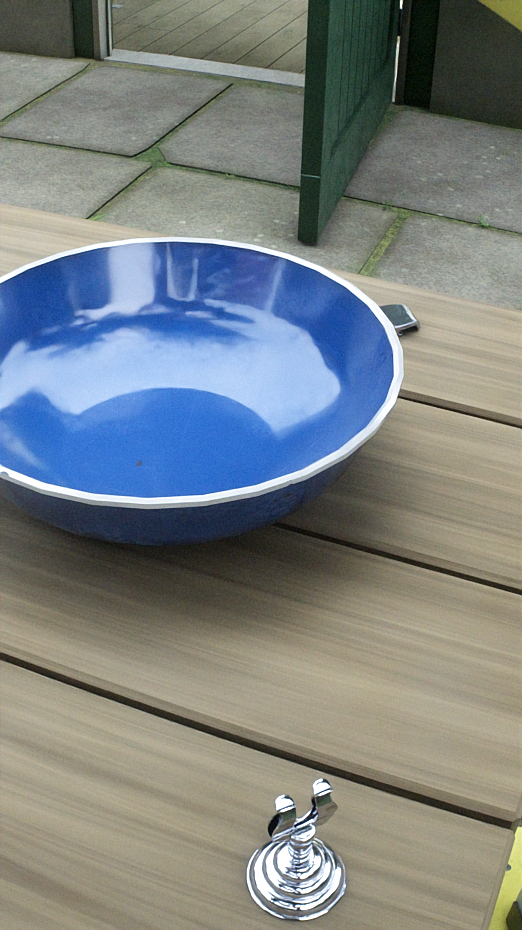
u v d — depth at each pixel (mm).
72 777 435
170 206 2493
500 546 548
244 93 3090
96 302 649
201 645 493
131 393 638
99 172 2635
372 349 586
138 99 3041
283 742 452
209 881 399
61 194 2535
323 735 455
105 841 412
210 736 453
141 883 397
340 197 2512
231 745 450
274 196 2546
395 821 421
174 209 2481
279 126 2889
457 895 395
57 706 463
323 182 2276
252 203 2513
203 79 3184
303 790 433
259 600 516
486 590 523
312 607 513
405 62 2968
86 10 3249
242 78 3208
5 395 602
